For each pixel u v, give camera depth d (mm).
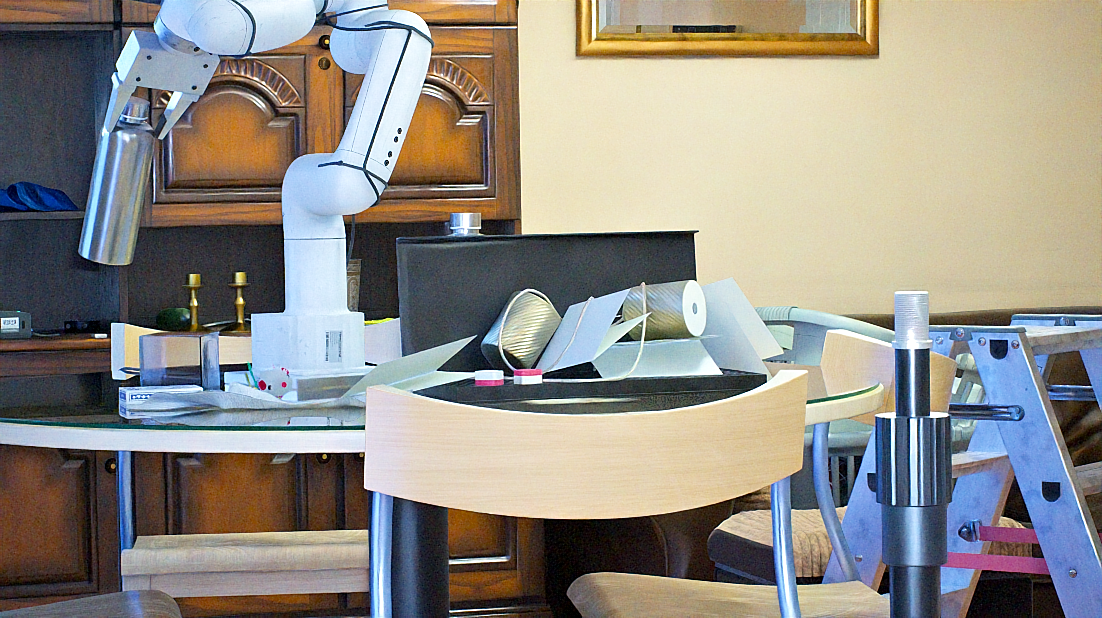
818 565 5059
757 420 2953
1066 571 4372
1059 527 4376
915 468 1262
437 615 3523
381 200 5932
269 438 2953
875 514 4565
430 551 3514
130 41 3542
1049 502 4382
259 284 6192
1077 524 4358
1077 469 4549
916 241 6682
